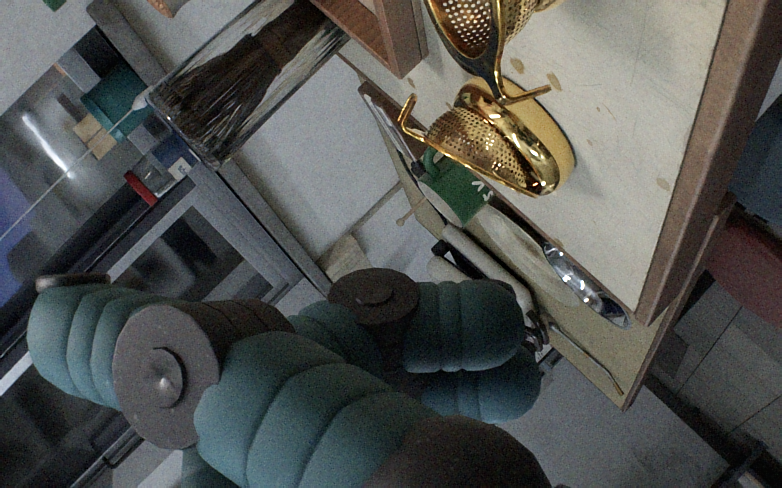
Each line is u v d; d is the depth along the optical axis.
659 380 4.925
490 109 0.442
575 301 1.343
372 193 1.767
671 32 0.296
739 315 3.228
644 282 0.528
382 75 0.635
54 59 0.936
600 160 0.437
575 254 0.597
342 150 1.560
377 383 0.105
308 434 0.096
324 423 0.097
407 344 0.144
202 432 0.102
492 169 0.439
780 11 0.262
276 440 0.097
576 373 5.025
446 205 1.185
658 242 0.461
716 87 0.299
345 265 1.826
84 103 1.076
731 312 3.273
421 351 0.144
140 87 1.083
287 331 0.115
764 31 0.263
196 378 0.103
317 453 0.096
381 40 0.515
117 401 0.112
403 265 2.165
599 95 0.381
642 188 0.421
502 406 0.157
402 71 0.508
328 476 0.094
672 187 0.393
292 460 0.096
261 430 0.098
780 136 1.168
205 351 0.102
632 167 0.412
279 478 0.097
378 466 0.093
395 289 0.148
